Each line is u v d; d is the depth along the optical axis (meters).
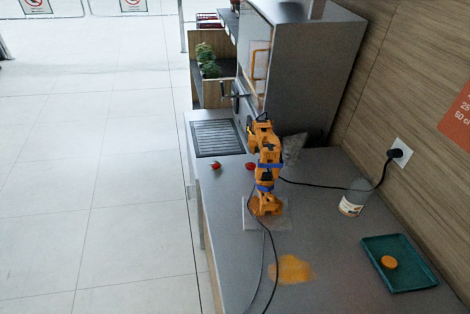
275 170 0.967
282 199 1.070
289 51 1.055
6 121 2.880
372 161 1.132
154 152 2.570
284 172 1.203
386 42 0.981
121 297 1.629
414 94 0.896
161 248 1.863
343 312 0.795
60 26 5.064
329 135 1.424
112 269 1.750
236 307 0.798
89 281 1.693
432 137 0.853
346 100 1.248
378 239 0.967
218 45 2.593
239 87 1.570
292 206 1.069
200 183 1.146
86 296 1.629
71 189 2.223
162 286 1.680
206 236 1.446
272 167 0.953
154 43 4.545
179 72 3.788
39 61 3.956
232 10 2.286
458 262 0.822
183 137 2.743
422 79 0.861
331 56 1.096
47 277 1.705
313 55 1.081
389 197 1.064
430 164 0.871
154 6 6.157
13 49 4.252
